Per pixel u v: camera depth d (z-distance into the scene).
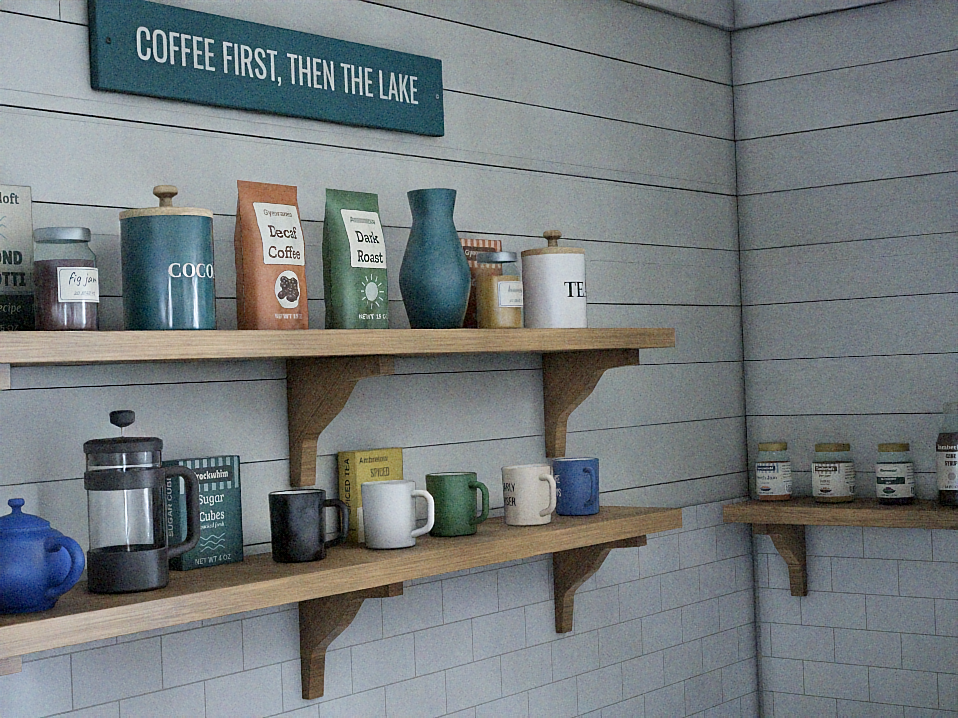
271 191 2.211
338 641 2.447
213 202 2.288
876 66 3.268
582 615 2.956
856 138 3.300
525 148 2.879
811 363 3.375
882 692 3.280
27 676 2.007
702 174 3.366
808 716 3.387
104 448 1.944
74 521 2.081
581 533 2.561
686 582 3.246
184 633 2.209
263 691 2.322
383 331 2.206
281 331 2.053
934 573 3.204
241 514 2.246
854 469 3.221
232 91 2.298
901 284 3.244
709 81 3.403
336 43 2.472
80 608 1.829
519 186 2.862
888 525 3.038
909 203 3.230
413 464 2.611
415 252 2.444
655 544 3.160
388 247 2.580
